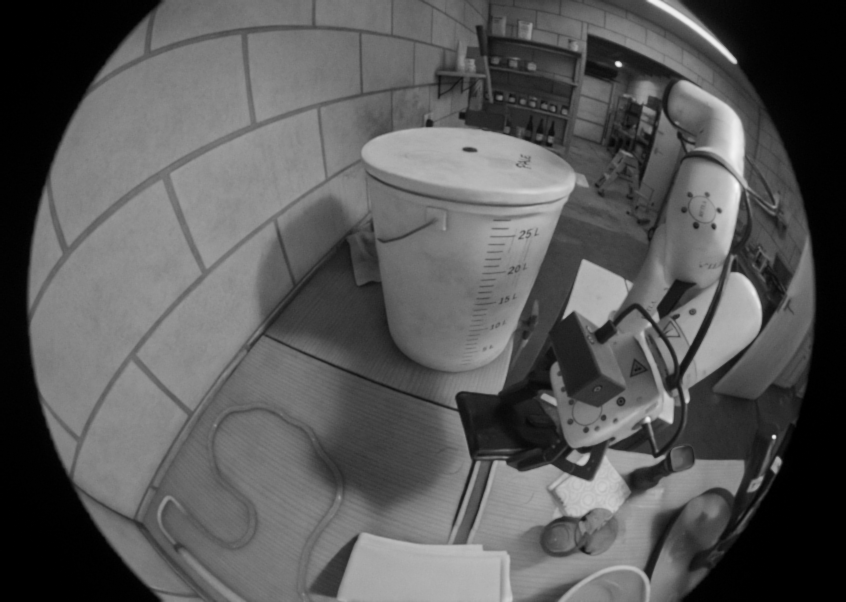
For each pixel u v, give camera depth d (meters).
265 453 0.456
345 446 0.485
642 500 0.369
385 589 0.254
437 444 0.495
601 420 0.210
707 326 0.151
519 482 0.438
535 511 0.396
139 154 0.255
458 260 0.390
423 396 0.567
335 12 0.486
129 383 0.319
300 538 0.351
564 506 0.390
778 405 1.029
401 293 0.493
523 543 0.355
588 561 0.306
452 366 0.588
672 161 3.011
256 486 0.406
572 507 0.383
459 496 0.425
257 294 0.642
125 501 0.246
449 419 0.532
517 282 0.441
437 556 0.309
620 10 1.193
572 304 0.729
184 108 0.298
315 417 0.522
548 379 0.285
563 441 0.231
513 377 1.612
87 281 0.218
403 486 0.437
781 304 0.727
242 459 0.439
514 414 0.311
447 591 0.249
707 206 0.153
